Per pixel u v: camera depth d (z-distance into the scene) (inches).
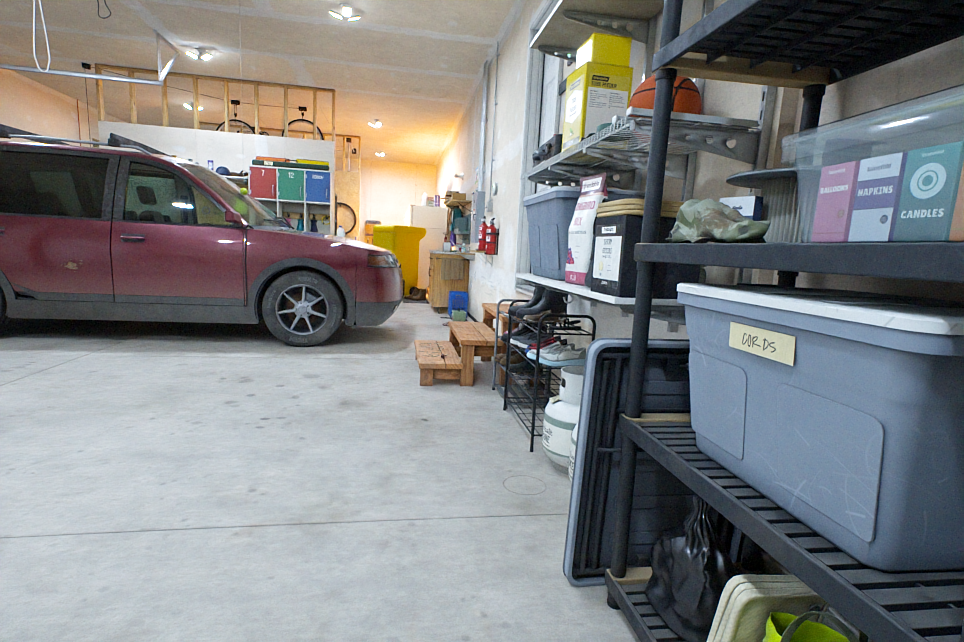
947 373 26.22
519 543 70.16
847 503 30.65
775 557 33.48
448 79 277.77
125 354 165.14
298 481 84.82
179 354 168.69
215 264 179.29
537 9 159.48
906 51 44.62
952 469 28.14
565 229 85.36
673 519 63.01
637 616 51.87
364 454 96.79
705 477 41.25
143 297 177.73
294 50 247.73
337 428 109.45
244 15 211.99
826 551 32.09
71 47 263.10
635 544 62.98
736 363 39.93
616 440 59.25
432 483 86.41
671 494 62.13
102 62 283.57
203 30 230.21
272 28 223.34
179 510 74.41
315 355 176.99
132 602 55.83
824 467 32.10
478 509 78.64
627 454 55.70
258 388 135.40
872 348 27.91
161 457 91.47
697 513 50.41
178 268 177.69
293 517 73.89
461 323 175.38
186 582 59.30
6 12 225.06
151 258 175.77
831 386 31.08
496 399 136.18
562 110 136.82
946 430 27.38
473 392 141.64
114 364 152.39
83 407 114.97
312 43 237.60
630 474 55.96
